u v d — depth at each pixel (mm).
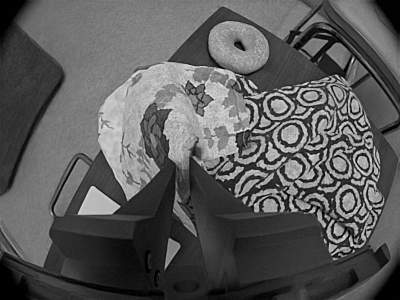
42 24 867
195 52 265
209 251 82
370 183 196
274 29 898
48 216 750
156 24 874
